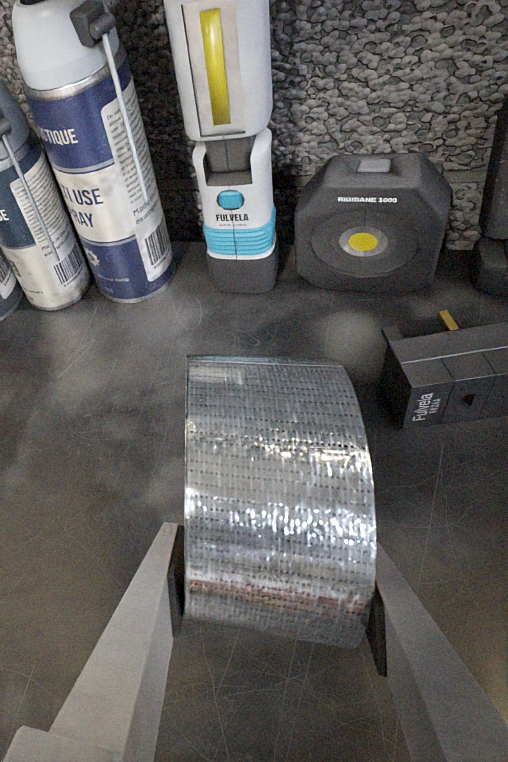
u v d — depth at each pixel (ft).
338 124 1.123
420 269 1.042
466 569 0.802
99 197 1.153
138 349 1.293
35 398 1.320
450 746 0.327
